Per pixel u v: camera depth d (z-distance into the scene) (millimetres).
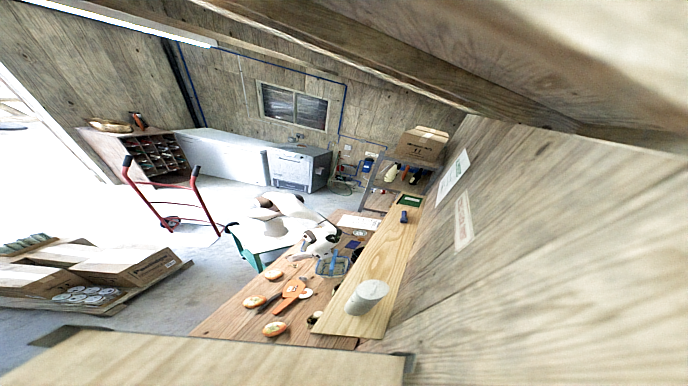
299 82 2450
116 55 1898
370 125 2816
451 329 331
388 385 337
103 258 1318
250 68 2363
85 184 2293
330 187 3681
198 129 2724
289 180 3032
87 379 264
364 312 679
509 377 197
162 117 2446
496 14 84
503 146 590
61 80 1712
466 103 1085
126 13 834
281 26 883
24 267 1183
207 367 301
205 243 2013
